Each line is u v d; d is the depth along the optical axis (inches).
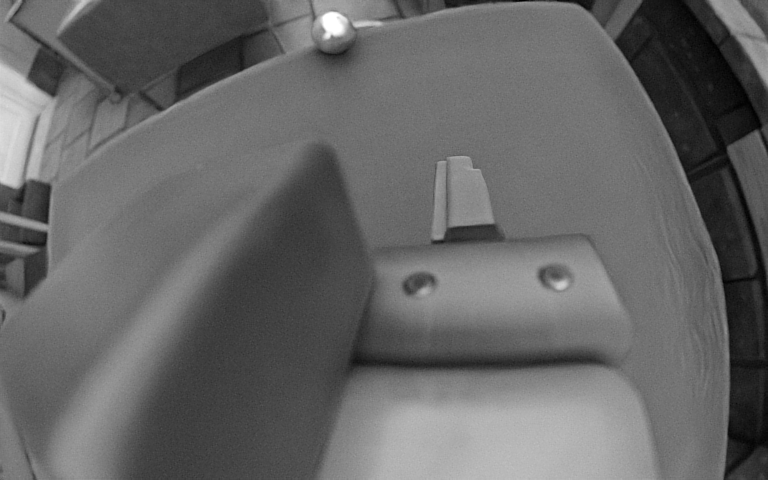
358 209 9.72
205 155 11.05
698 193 19.65
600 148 8.89
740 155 9.63
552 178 9.00
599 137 8.96
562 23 9.95
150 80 36.53
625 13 14.38
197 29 31.61
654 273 7.85
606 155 8.81
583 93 9.34
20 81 49.62
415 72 10.38
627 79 8.82
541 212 8.87
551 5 10.00
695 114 17.54
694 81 16.21
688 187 7.54
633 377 7.37
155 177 11.32
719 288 6.62
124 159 11.70
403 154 9.85
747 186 9.59
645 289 7.83
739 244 15.11
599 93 9.23
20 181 56.77
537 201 8.95
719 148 15.91
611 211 8.49
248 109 11.05
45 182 55.35
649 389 7.13
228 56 49.83
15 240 48.02
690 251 7.44
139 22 26.35
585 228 8.56
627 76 8.82
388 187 9.71
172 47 32.65
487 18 10.23
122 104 53.41
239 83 11.04
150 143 11.59
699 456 5.77
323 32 9.23
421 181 9.60
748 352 13.78
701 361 6.70
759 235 9.16
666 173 8.04
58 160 55.53
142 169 11.54
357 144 10.14
